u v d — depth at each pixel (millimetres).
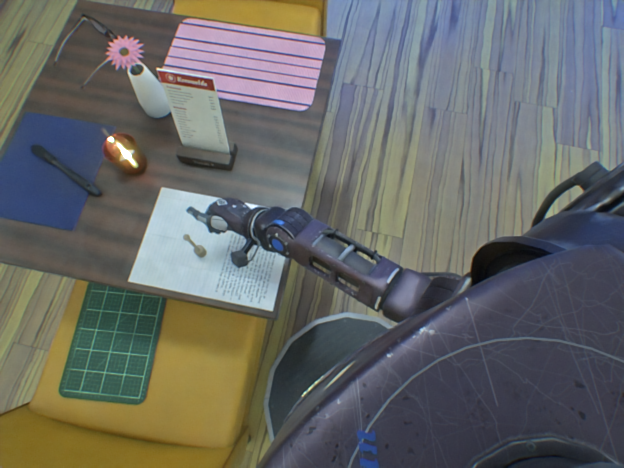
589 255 136
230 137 911
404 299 511
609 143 1738
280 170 882
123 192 869
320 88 952
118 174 884
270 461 118
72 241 834
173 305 1068
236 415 991
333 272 566
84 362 1021
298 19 1382
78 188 870
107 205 860
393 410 120
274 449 123
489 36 1935
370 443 118
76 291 1083
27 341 1494
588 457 114
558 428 118
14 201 862
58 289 1557
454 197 1664
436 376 123
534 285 132
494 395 121
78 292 1082
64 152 899
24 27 1984
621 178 191
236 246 827
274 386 1203
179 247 827
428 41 1928
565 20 1961
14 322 1518
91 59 987
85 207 859
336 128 1778
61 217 849
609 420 119
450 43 1923
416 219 1634
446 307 132
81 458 852
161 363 1021
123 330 1046
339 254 572
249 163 889
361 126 1780
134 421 978
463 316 129
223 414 981
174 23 1021
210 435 966
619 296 131
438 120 1785
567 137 1750
